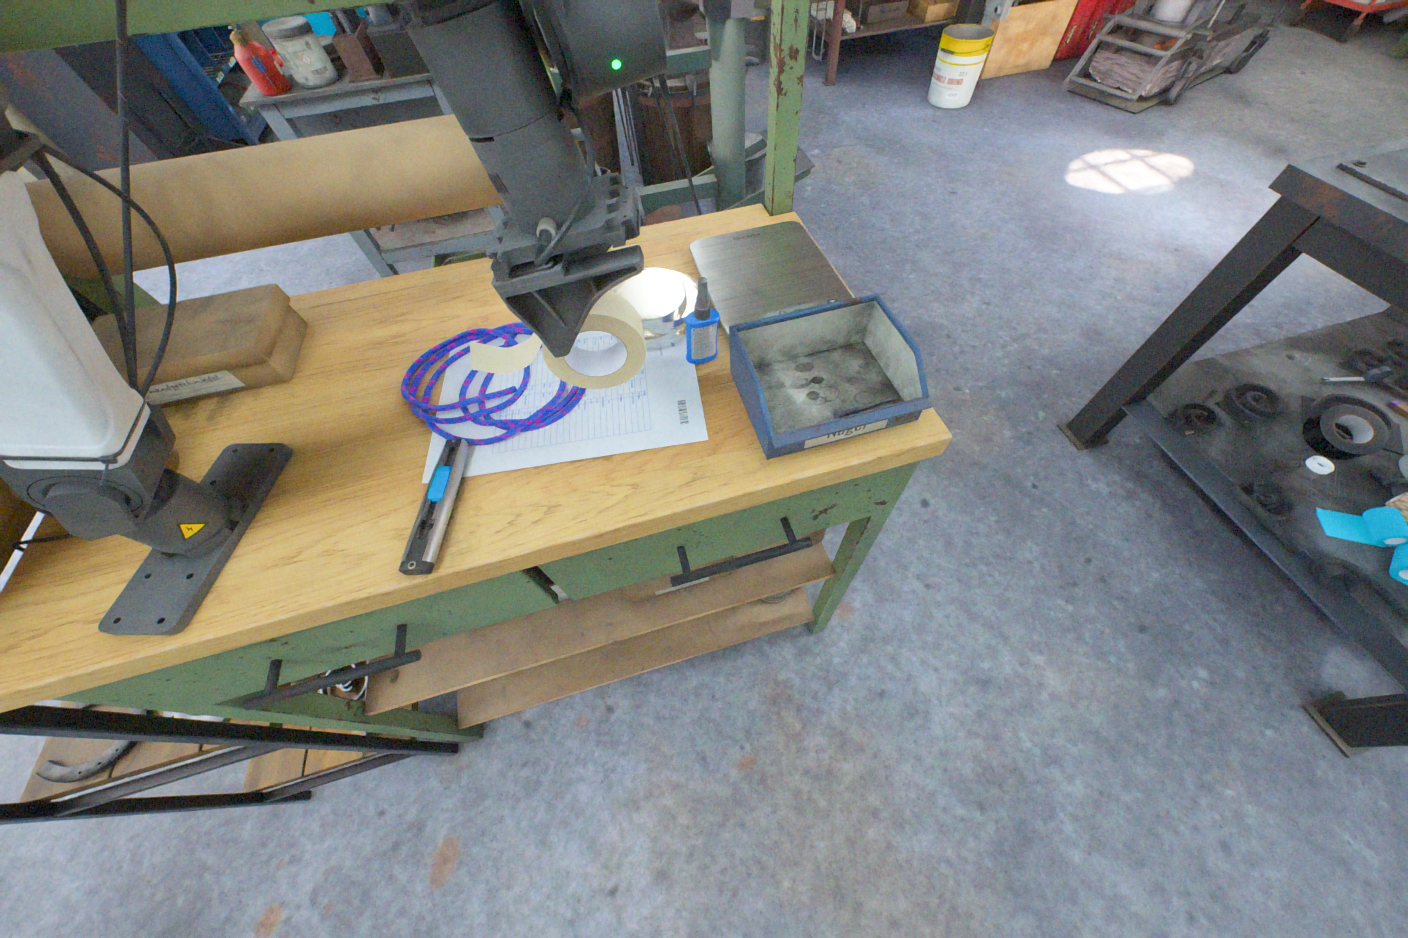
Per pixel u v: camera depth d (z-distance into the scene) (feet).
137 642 1.350
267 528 1.536
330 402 1.829
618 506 1.529
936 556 4.460
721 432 1.675
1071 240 7.042
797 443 1.569
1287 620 4.027
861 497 1.932
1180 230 7.069
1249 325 5.941
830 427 1.511
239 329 1.784
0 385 0.948
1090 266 6.695
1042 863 3.239
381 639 1.760
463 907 3.234
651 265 2.226
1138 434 5.117
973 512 4.692
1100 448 5.039
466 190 1.711
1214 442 4.233
